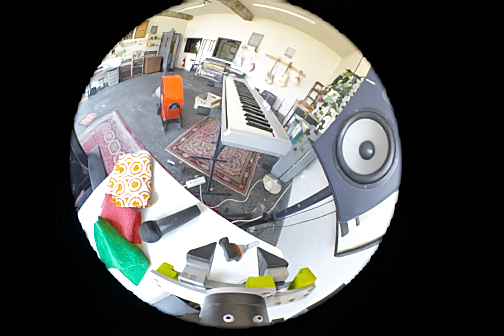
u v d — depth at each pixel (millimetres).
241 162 1554
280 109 3634
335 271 228
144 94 1823
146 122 1371
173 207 249
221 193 1150
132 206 183
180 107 1203
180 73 3533
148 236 147
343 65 1184
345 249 263
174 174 1108
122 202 171
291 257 644
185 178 1132
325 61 1742
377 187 69
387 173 52
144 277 98
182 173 1152
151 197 237
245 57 2927
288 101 3310
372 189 78
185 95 2269
